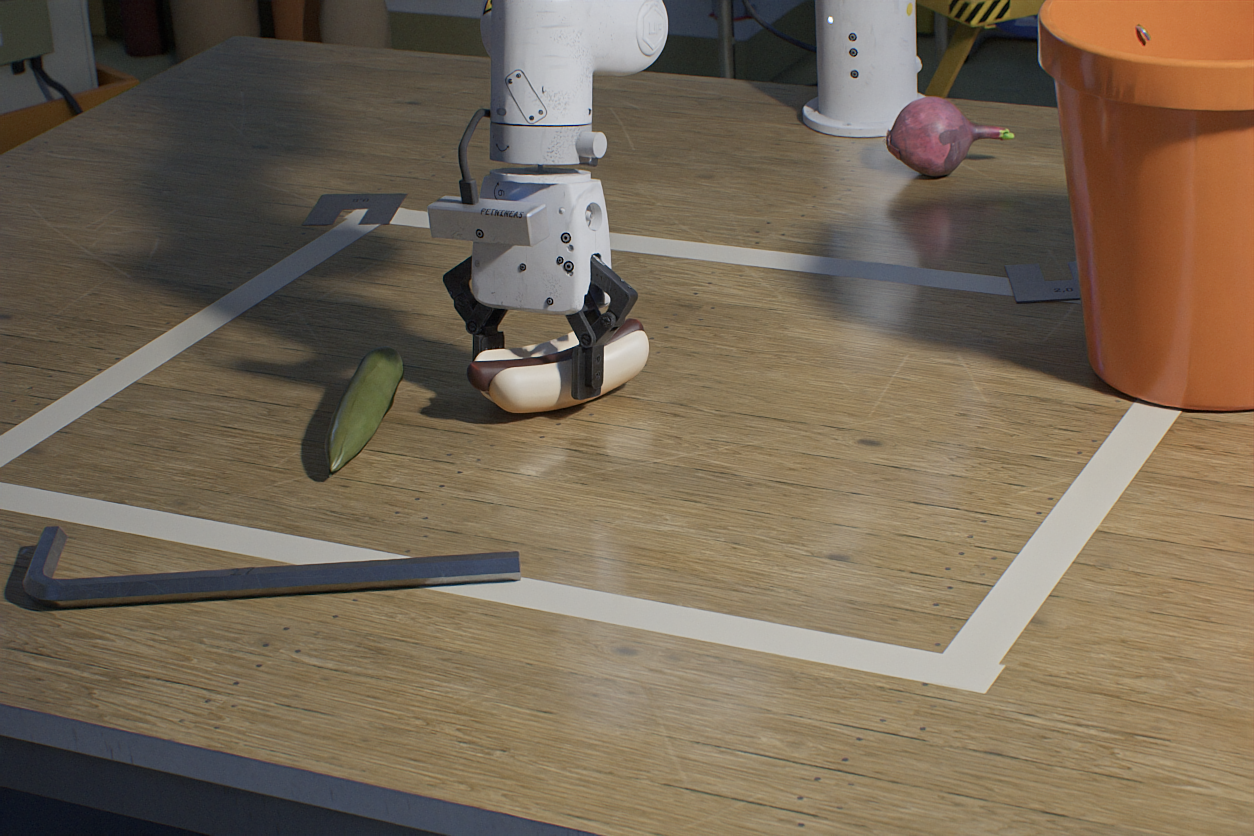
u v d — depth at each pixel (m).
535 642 1.779
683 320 2.255
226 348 2.259
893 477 1.967
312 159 2.682
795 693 1.700
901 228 2.416
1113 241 2.003
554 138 2.037
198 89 2.913
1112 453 1.980
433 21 5.654
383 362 2.114
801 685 1.709
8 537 1.964
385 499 1.984
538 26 2.022
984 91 5.328
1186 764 1.600
